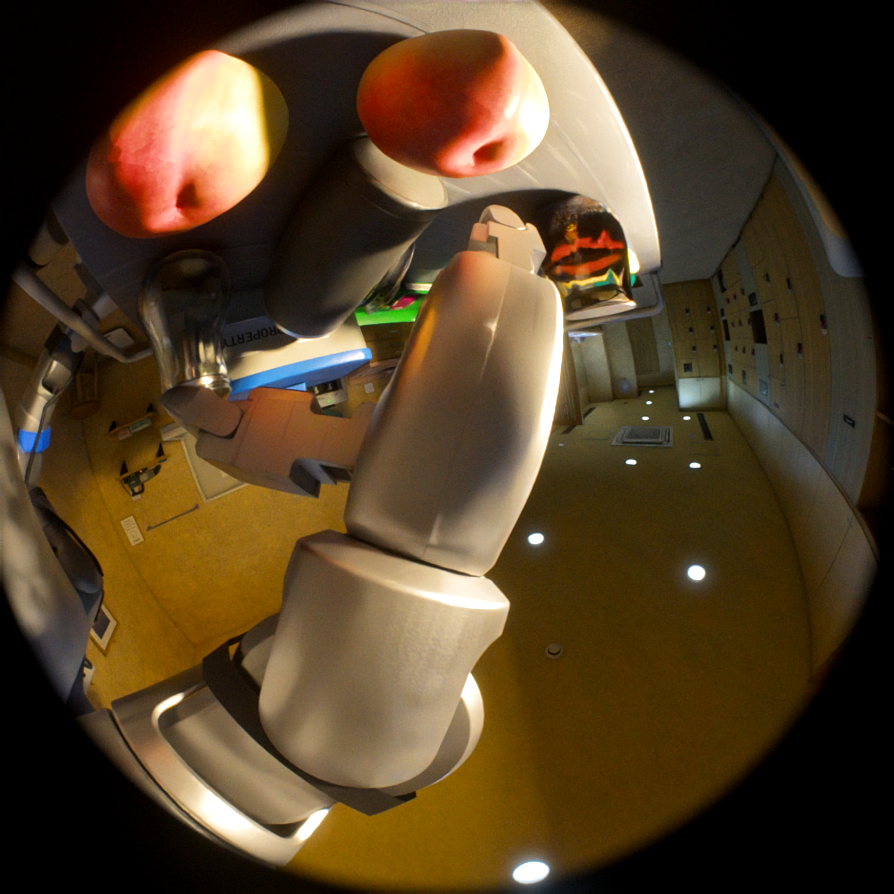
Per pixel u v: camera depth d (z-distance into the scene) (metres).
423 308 0.054
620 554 1.460
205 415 0.058
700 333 2.778
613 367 5.557
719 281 1.809
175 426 0.930
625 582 1.219
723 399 2.796
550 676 0.852
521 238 0.073
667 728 0.295
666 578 1.073
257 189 0.084
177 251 0.089
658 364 5.729
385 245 0.117
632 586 1.164
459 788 0.377
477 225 0.080
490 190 0.154
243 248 0.135
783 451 0.829
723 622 0.564
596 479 2.560
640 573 1.222
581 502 2.260
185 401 0.060
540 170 0.123
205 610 1.255
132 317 0.108
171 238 0.074
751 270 0.799
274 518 1.753
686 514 1.463
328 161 0.087
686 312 2.855
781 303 0.524
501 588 1.578
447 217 0.193
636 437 3.144
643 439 2.996
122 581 0.661
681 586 0.954
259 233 0.128
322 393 1.800
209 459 0.054
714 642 0.512
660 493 1.870
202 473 1.379
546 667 0.911
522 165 0.119
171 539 1.166
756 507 1.005
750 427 1.645
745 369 1.648
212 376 0.130
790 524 0.592
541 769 0.390
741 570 0.728
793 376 0.601
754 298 0.944
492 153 0.059
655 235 0.212
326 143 0.071
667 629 0.771
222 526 1.468
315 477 0.075
